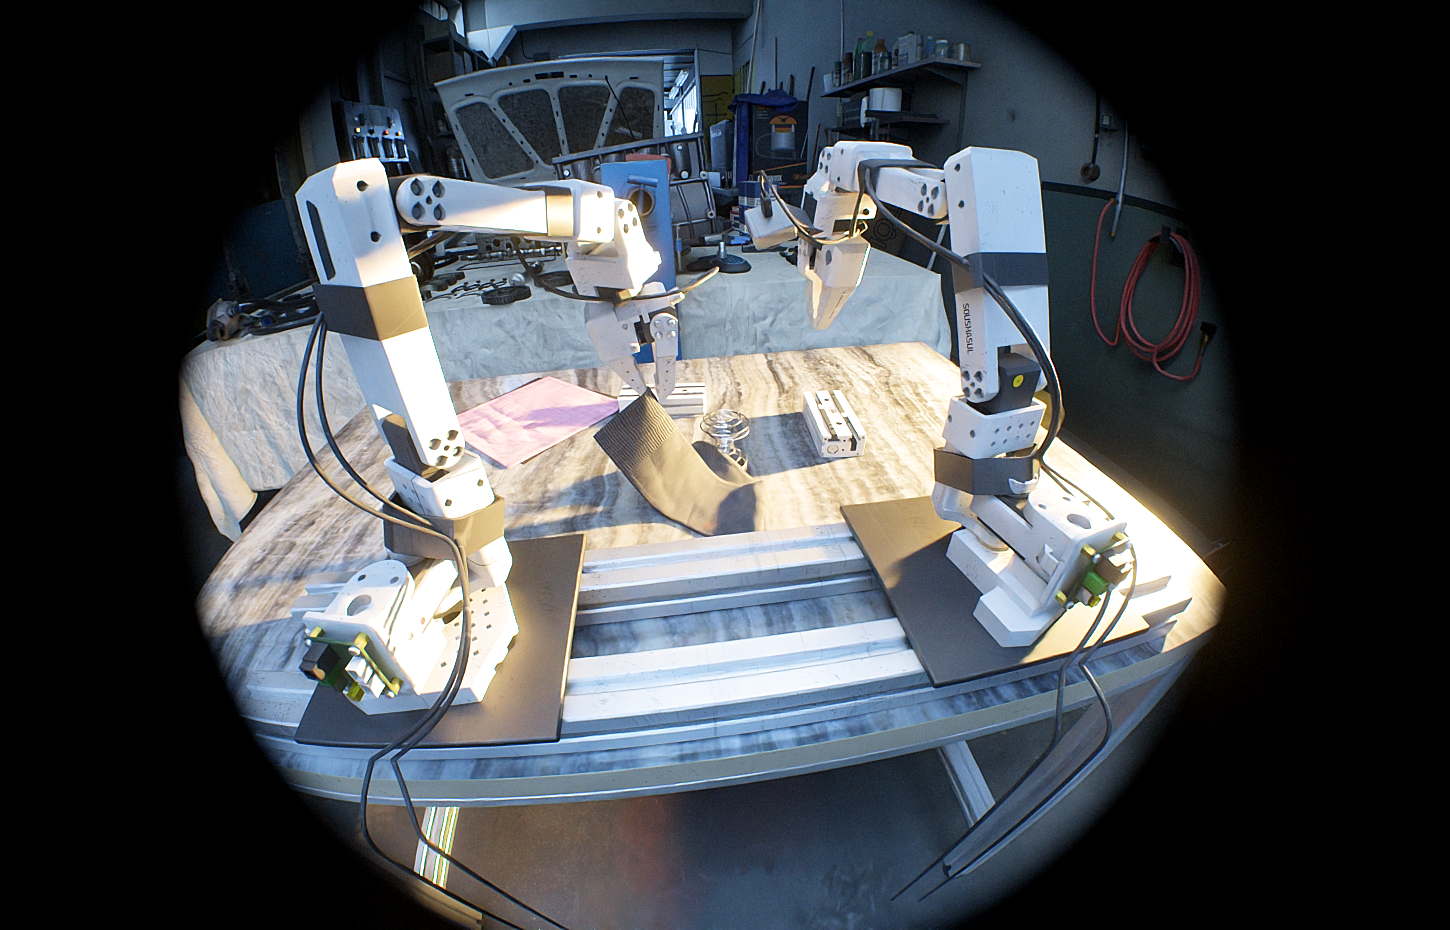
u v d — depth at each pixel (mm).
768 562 333
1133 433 1679
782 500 456
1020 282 245
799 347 1328
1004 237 241
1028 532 254
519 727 231
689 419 607
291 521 455
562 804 879
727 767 266
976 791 681
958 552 308
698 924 696
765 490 452
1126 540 219
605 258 314
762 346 1319
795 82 4587
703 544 351
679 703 247
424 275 1504
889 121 2539
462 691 236
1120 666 280
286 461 1339
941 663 251
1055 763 480
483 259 1916
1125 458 1729
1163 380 1515
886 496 454
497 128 2732
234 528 1404
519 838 820
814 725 271
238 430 1261
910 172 289
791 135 3310
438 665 246
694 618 343
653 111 2815
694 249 1773
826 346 1334
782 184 3490
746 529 410
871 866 760
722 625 337
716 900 730
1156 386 1549
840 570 339
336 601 210
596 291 342
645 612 339
